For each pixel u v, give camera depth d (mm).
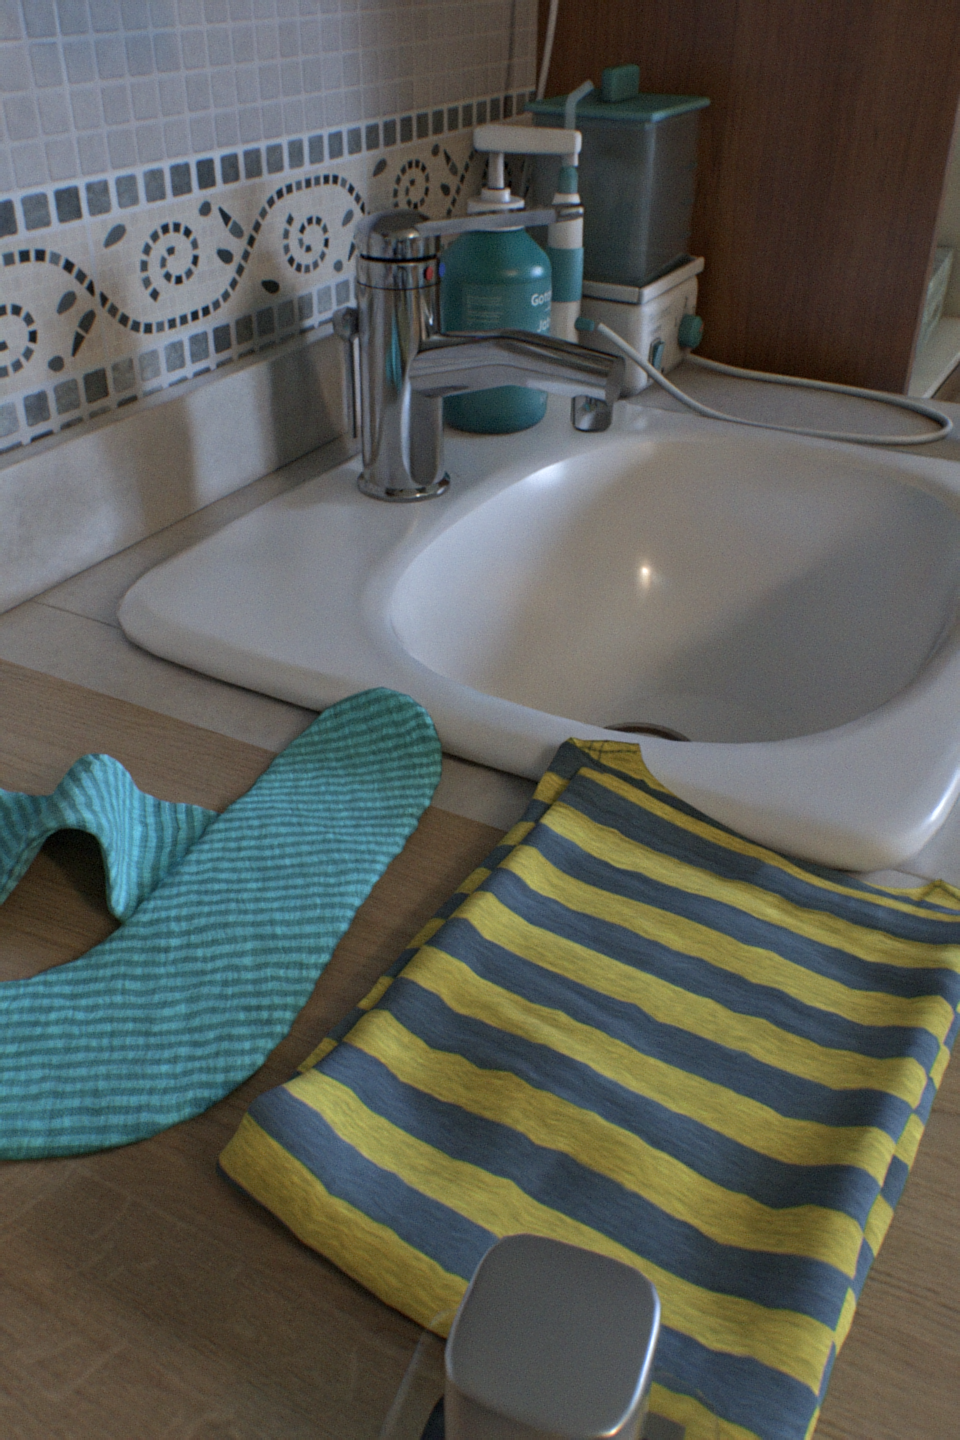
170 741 532
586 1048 372
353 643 570
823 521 791
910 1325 313
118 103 630
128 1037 386
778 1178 337
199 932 422
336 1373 301
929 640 695
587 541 806
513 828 466
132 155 647
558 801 474
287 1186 326
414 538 669
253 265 751
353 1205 323
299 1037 392
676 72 932
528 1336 206
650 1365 203
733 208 957
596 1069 366
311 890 439
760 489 805
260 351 774
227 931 422
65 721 544
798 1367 288
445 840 476
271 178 745
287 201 763
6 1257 327
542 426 817
